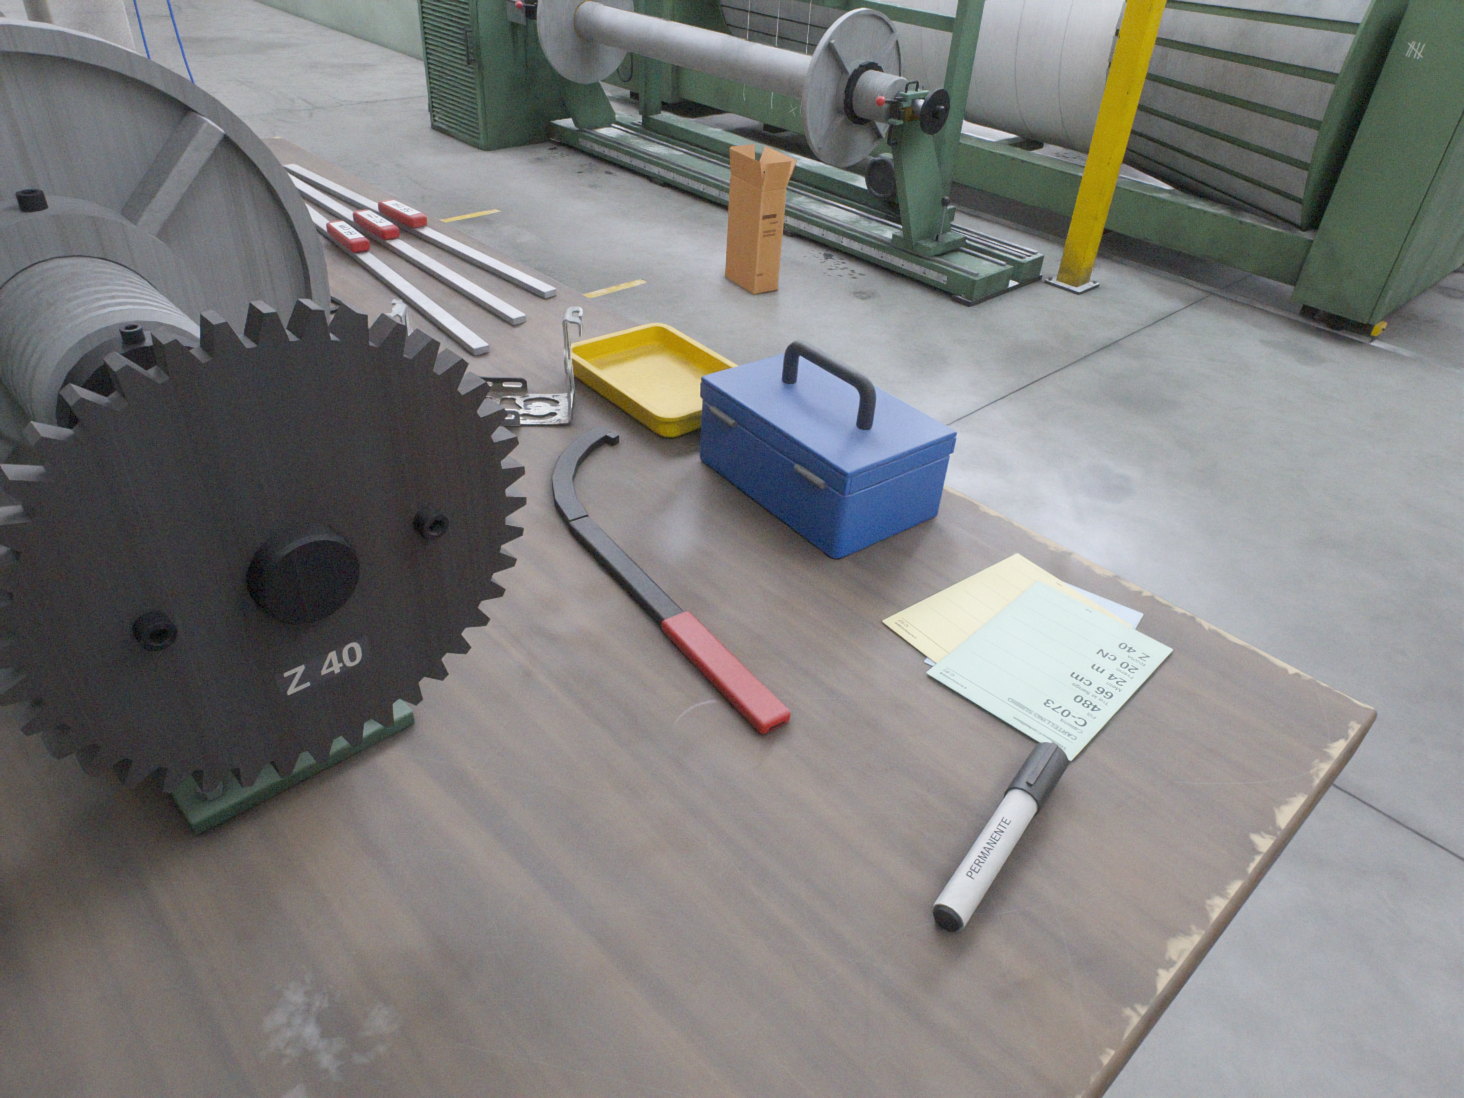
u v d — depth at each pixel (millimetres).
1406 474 2730
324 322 353
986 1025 440
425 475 414
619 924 469
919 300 3553
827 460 684
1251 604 2205
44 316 477
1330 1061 1367
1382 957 1503
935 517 769
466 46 4484
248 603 384
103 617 347
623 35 4047
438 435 409
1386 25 3114
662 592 661
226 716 401
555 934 463
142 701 372
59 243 514
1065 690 615
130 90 537
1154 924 486
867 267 3796
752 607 666
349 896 472
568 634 633
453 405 408
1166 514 2488
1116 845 524
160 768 397
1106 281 3830
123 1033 414
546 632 633
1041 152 5418
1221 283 3890
